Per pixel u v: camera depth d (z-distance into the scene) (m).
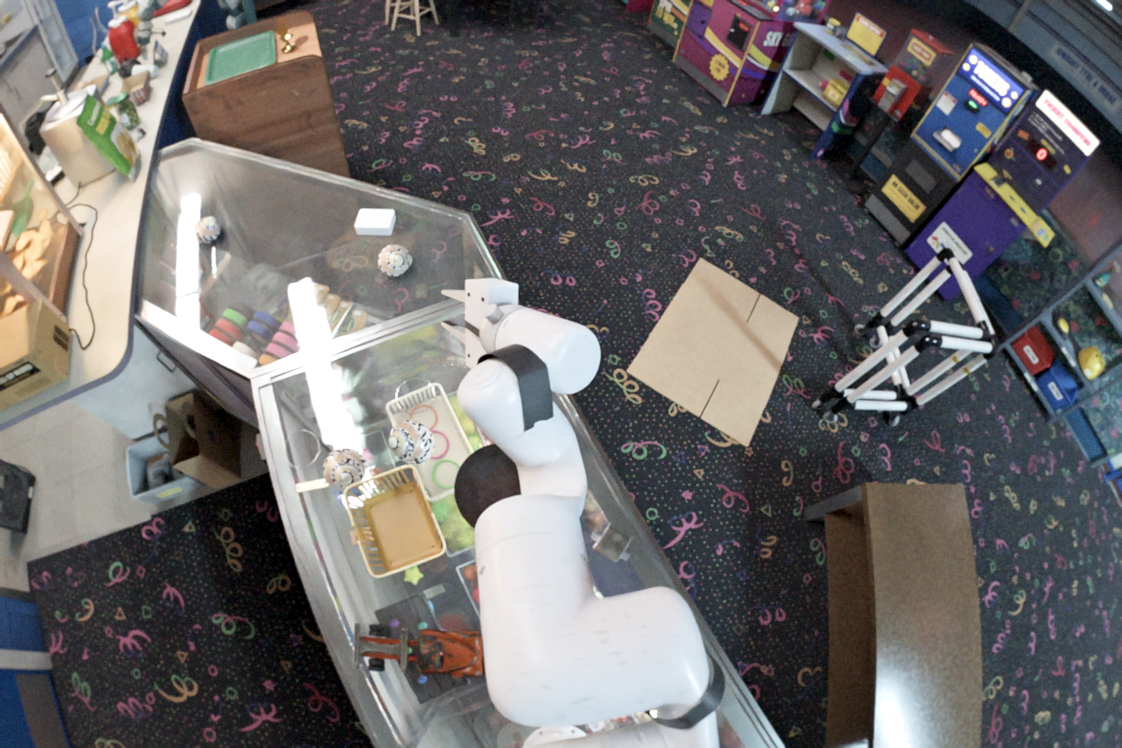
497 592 0.278
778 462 1.991
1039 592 1.674
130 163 1.045
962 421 2.273
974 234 2.416
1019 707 1.287
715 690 0.234
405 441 0.814
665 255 2.582
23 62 2.039
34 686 0.691
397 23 3.818
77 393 0.733
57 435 1.396
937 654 1.146
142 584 1.213
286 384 0.921
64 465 1.340
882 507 1.464
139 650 1.062
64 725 0.717
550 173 2.820
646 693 0.227
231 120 1.422
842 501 1.622
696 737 0.223
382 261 1.039
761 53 3.285
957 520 1.458
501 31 3.906
